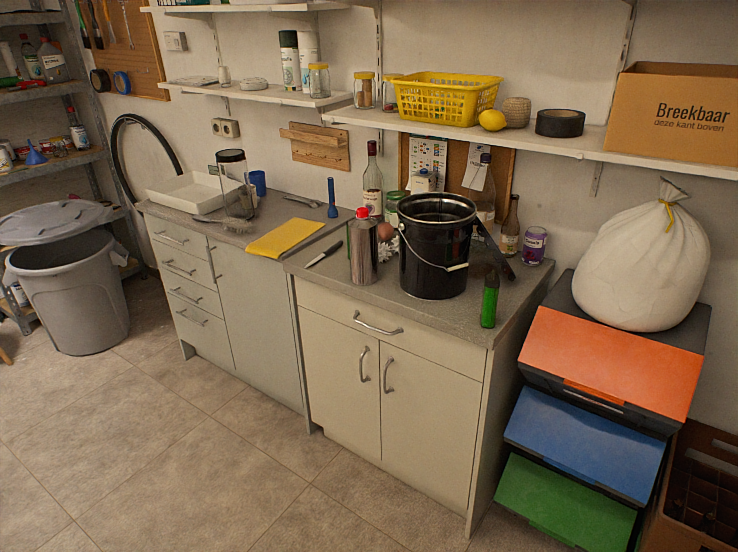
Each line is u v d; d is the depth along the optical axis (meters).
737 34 1.065
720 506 1.392
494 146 1.493
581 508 1.494
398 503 1.813
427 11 1.447
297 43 1.689
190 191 2.192
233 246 1.823
